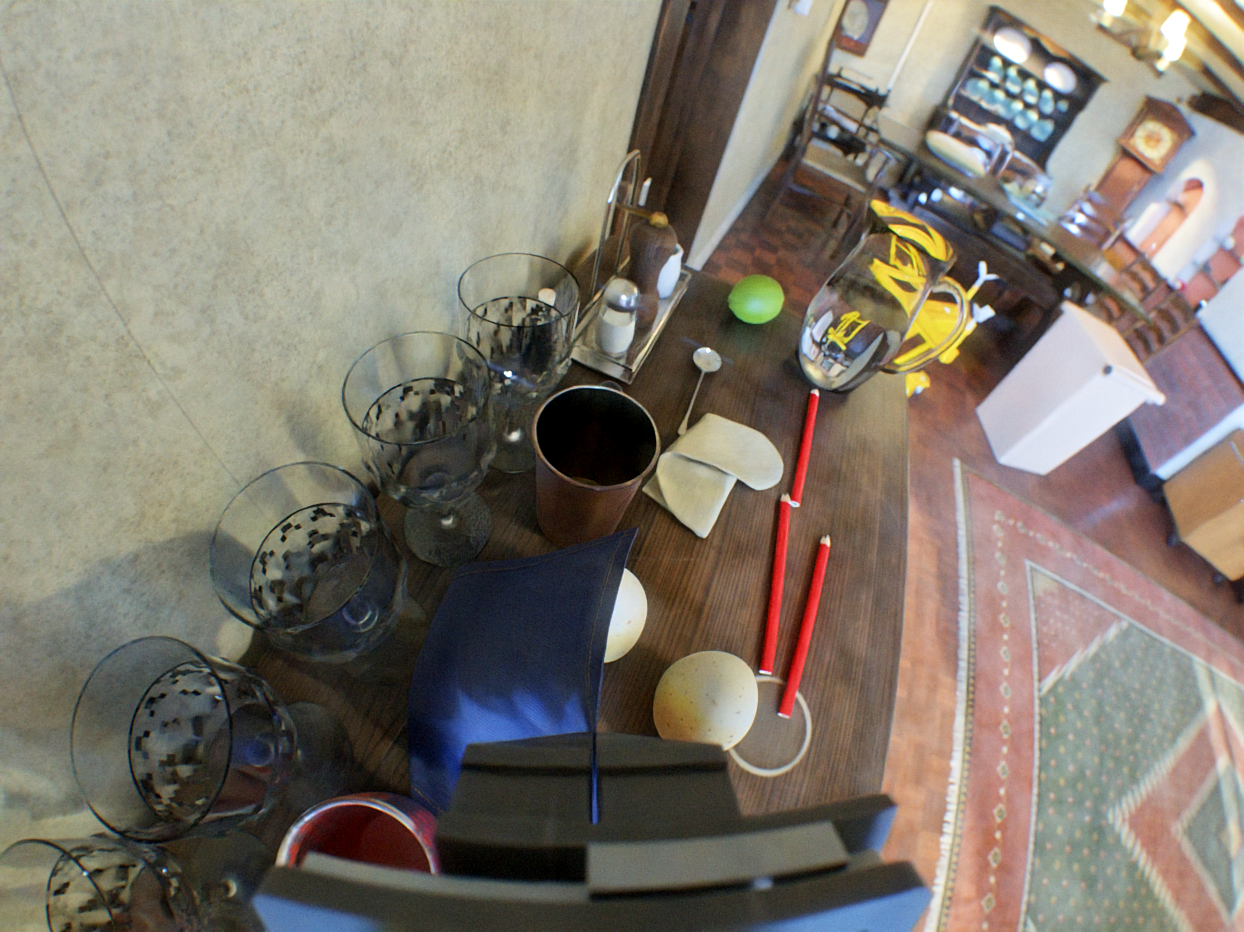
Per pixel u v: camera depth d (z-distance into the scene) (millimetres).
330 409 304
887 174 3631
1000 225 2399
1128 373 1340
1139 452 2187
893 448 535
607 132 531
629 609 268
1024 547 1600
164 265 146
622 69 472
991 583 1461
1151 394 1350
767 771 310
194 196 145
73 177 94
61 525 133
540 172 433
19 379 101
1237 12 710
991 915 822
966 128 2345
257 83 144
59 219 95
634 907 51
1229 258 1749
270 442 257
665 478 431
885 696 360
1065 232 2086
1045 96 2481
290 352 245
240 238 178
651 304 513
